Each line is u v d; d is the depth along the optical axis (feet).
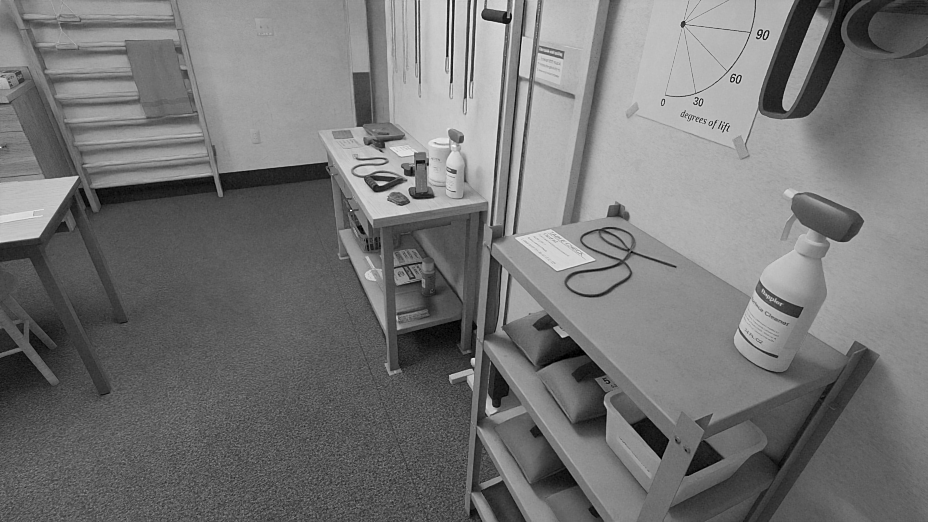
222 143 11.927
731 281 3.037
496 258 3.340
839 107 2.310
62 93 10.167
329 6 11.410
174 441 5.848
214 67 11.063
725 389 2.206
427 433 6.080
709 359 2.380
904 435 2.311
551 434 3.066
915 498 2.317
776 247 2.726
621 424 2.720
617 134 3.736
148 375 6.774
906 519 2.369
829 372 2.331
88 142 10.501
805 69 2.418
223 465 5.589
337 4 11.459
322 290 8.731
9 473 5.409
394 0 7.537
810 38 2.371
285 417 6.220
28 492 5.223
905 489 2.349
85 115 10.515
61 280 8.719
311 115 12.470
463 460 5.758
